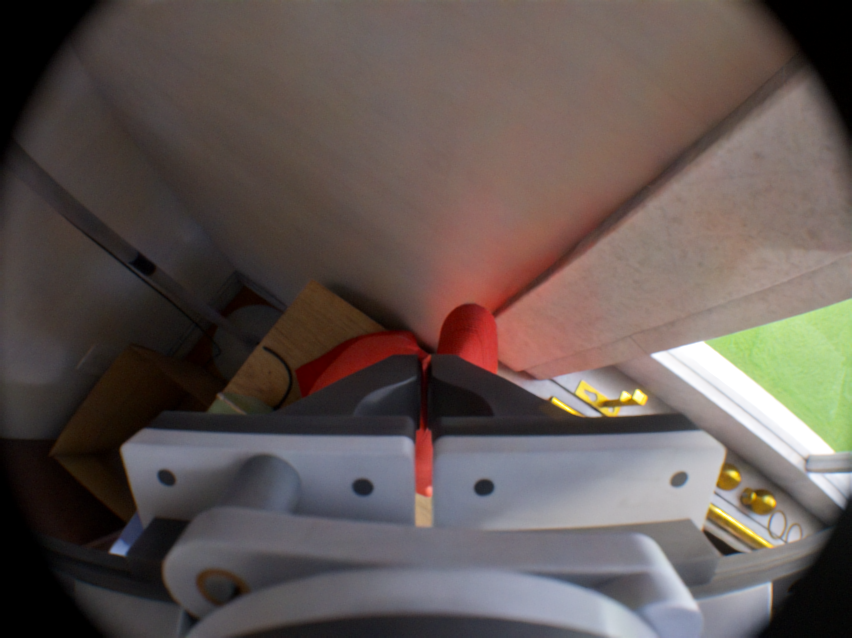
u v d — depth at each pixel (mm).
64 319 701
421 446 161
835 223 112
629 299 217
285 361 546
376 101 227
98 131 554
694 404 416
